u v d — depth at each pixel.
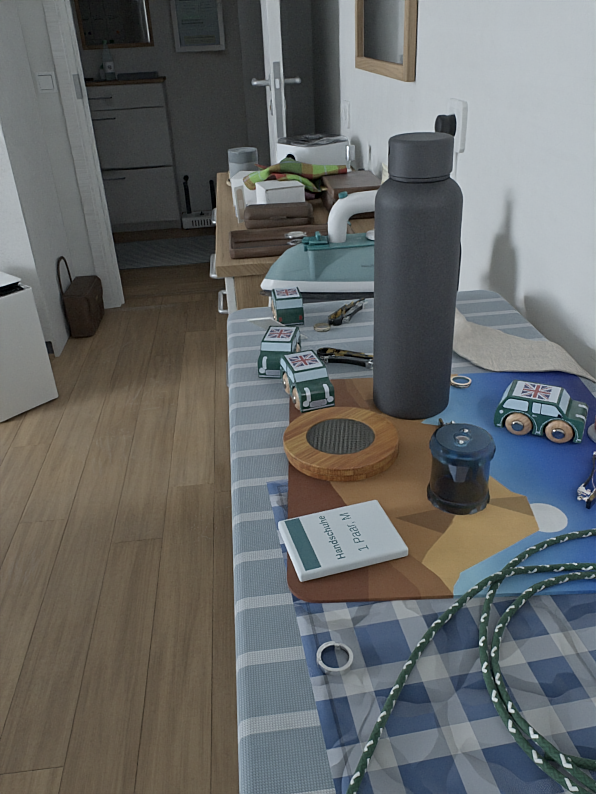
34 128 2.854
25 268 2.699
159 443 2.263
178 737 1.317
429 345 0.593
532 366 0.714
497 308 0.876
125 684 1.430
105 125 4.334
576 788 0.325
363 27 1.809
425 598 0.441
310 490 0.546
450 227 0.549
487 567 0.461
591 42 0.726
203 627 1.557
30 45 2.832
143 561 1.761
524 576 0.452
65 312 3.018
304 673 0.396
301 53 2.952
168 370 2.749
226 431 2.311
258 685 0.391
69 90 2.917
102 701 1.396
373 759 0.348
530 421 0.590
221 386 2.604
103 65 4.245
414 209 0.536
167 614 1.597
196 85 4.521
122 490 2.040
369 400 0.671
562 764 0.333
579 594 0.440
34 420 2.439
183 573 1.715
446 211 0.540
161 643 1.522
